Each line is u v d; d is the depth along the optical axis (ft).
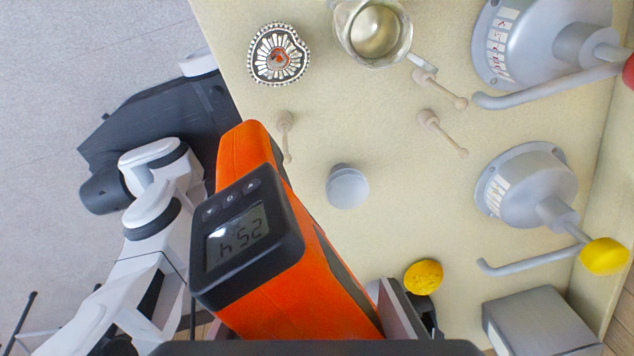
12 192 4.617
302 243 0.372
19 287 5.551
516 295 2.294
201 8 1.139
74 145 4.375
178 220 2.589
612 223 1.774
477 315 2.403
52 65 3.834
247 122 0.694
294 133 1.437
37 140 4.275
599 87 1.514
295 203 0.459
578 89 1.505
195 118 3.819
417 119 1.479
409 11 1.232
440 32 1.288
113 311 1.840
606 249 1.262
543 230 1.996
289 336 0.401
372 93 1.386
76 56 3.817
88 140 3.792
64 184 4.655
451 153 1.603
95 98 4.092
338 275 0.436
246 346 0.312
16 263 5.278
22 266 5.325
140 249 2.387
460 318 2.395
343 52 1.280
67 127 4.237
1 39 3.632
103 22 3.672
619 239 1.761
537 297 2.245
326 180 1.592
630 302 1.907
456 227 1.883
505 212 1.627
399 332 0.420
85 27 3.675
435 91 1.418
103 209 3.596
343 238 1.813
